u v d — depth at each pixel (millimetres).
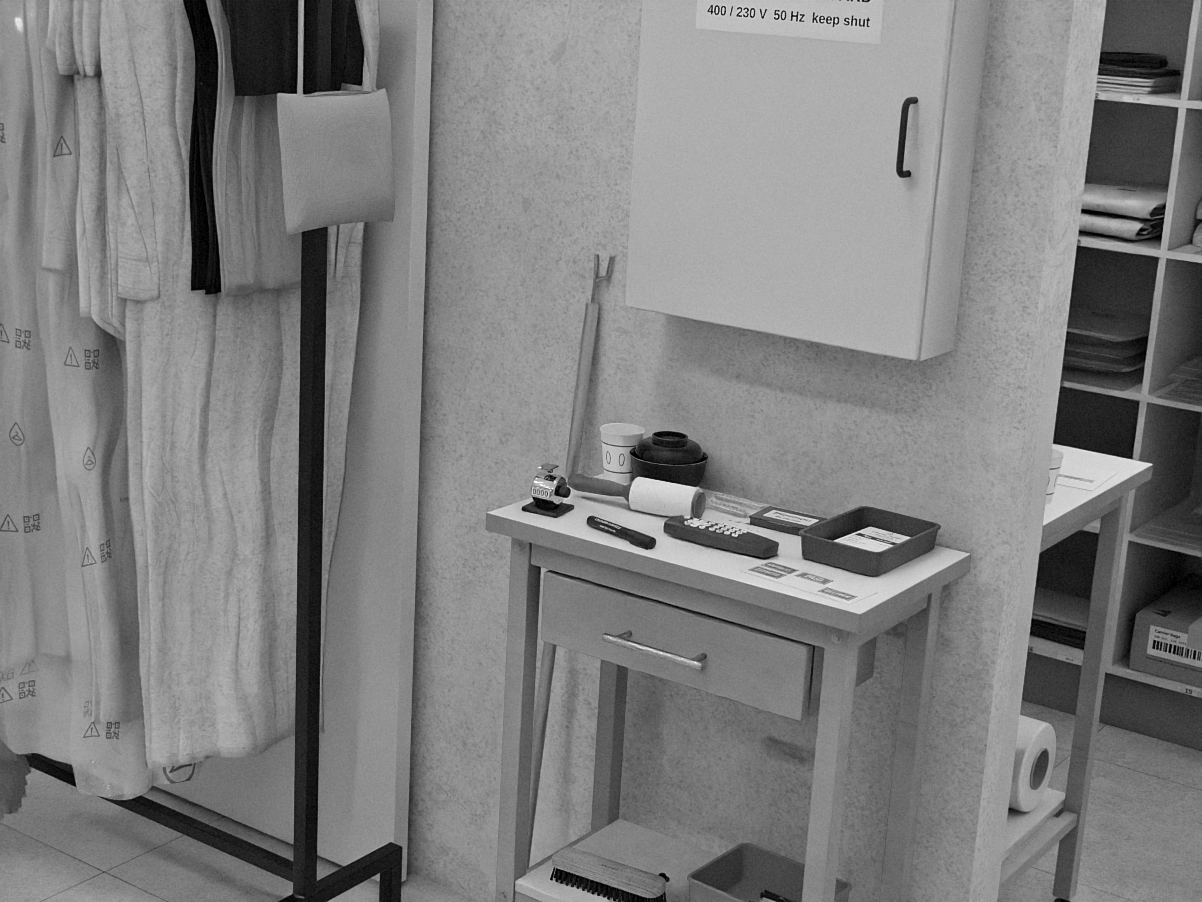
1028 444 2709
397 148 3157
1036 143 2595
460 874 3496
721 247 2771
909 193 2581
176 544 3098
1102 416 4751
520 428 3218
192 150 2899
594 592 2754
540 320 3150
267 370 3094
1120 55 4206
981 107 2631
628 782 3223
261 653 3176
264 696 3201
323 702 3509
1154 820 3975
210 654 3172
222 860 3582
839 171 2637
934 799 2879
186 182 2930
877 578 2611
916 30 2531
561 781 3310
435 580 3397
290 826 3626
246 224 2922
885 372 2794
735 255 2760
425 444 3350
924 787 2886
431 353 3303
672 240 2819
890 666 2881
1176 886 3694
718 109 2731
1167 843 3874
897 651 2869
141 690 3149
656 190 2819
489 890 3461
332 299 3138
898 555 2646
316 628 3097
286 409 3139
